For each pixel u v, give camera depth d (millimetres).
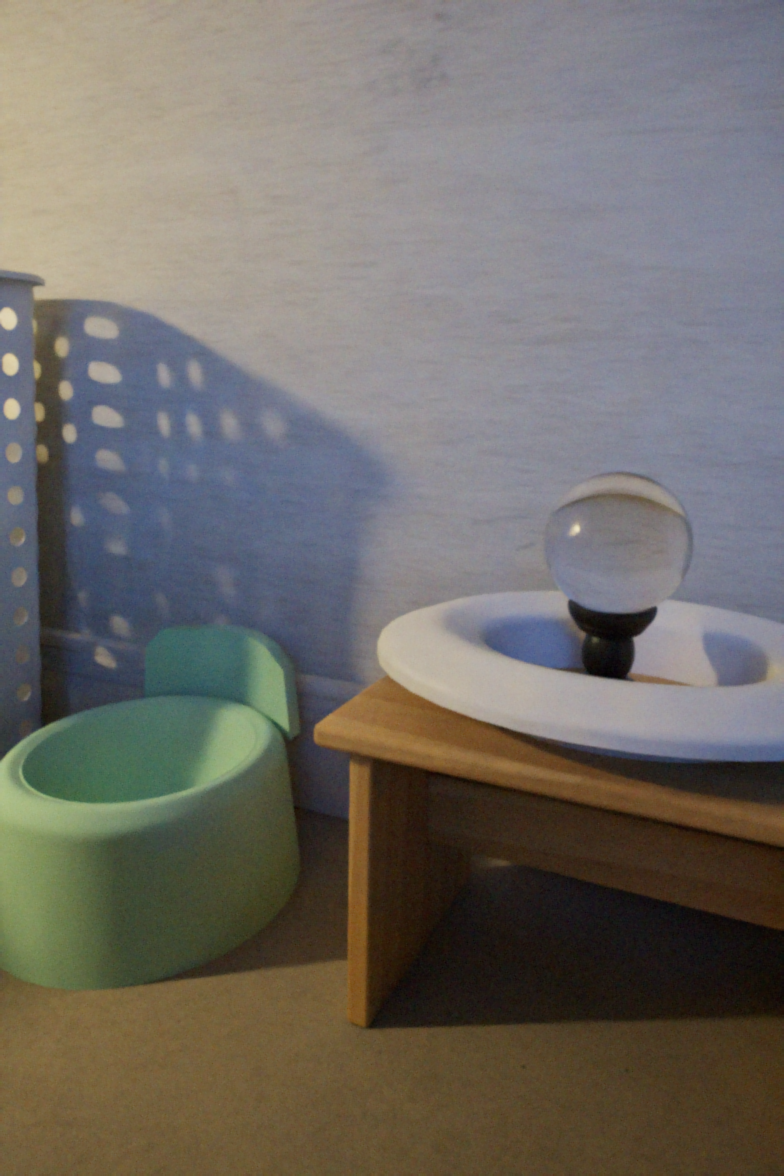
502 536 828
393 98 786
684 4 676
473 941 750
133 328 957
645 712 495
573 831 659
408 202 800
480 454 820
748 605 747
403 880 679
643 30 691
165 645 915
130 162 915
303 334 872
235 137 859
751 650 629
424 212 795
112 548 1036
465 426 821
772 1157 547
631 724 490
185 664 922
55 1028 643
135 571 1028
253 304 889
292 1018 657
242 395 916
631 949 743
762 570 737
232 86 849
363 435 867
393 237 812
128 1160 537
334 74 804
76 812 677
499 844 688
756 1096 593
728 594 752
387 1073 607
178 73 871
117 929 681
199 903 708
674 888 635
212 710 897
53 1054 619
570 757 547
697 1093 595
